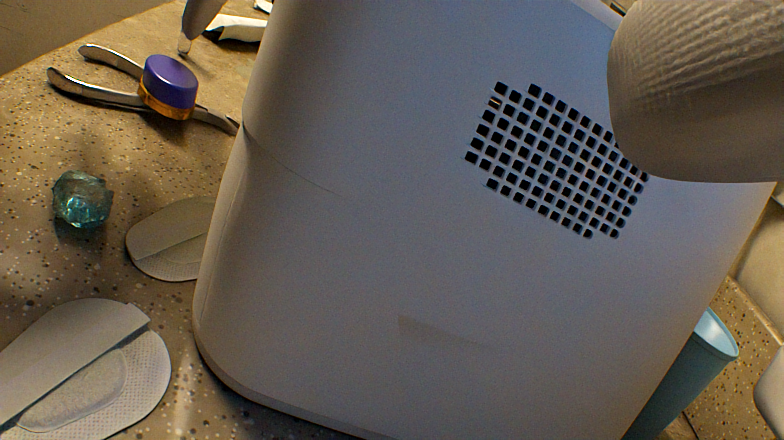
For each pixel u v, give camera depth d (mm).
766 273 310
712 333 269
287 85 140
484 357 176
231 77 434
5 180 196
